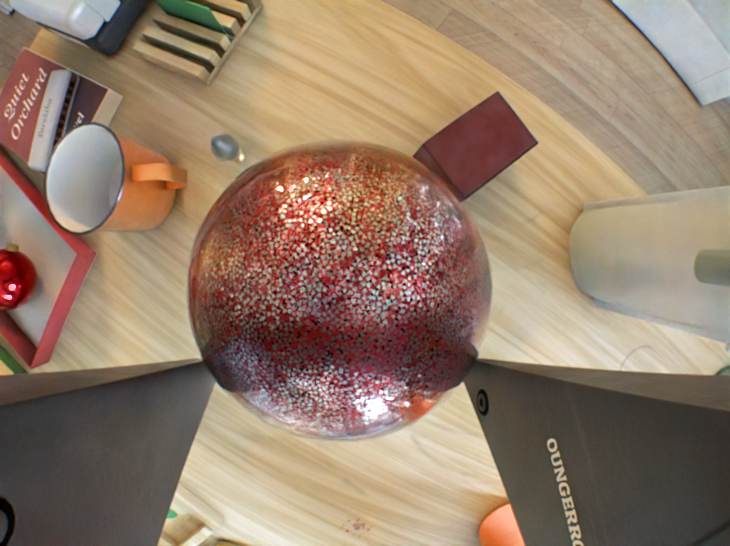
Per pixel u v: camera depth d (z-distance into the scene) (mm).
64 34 234
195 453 284
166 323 277
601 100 976
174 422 73
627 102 974
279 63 265
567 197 268
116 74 266
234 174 270
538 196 268
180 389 78
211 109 267
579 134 264
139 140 269
